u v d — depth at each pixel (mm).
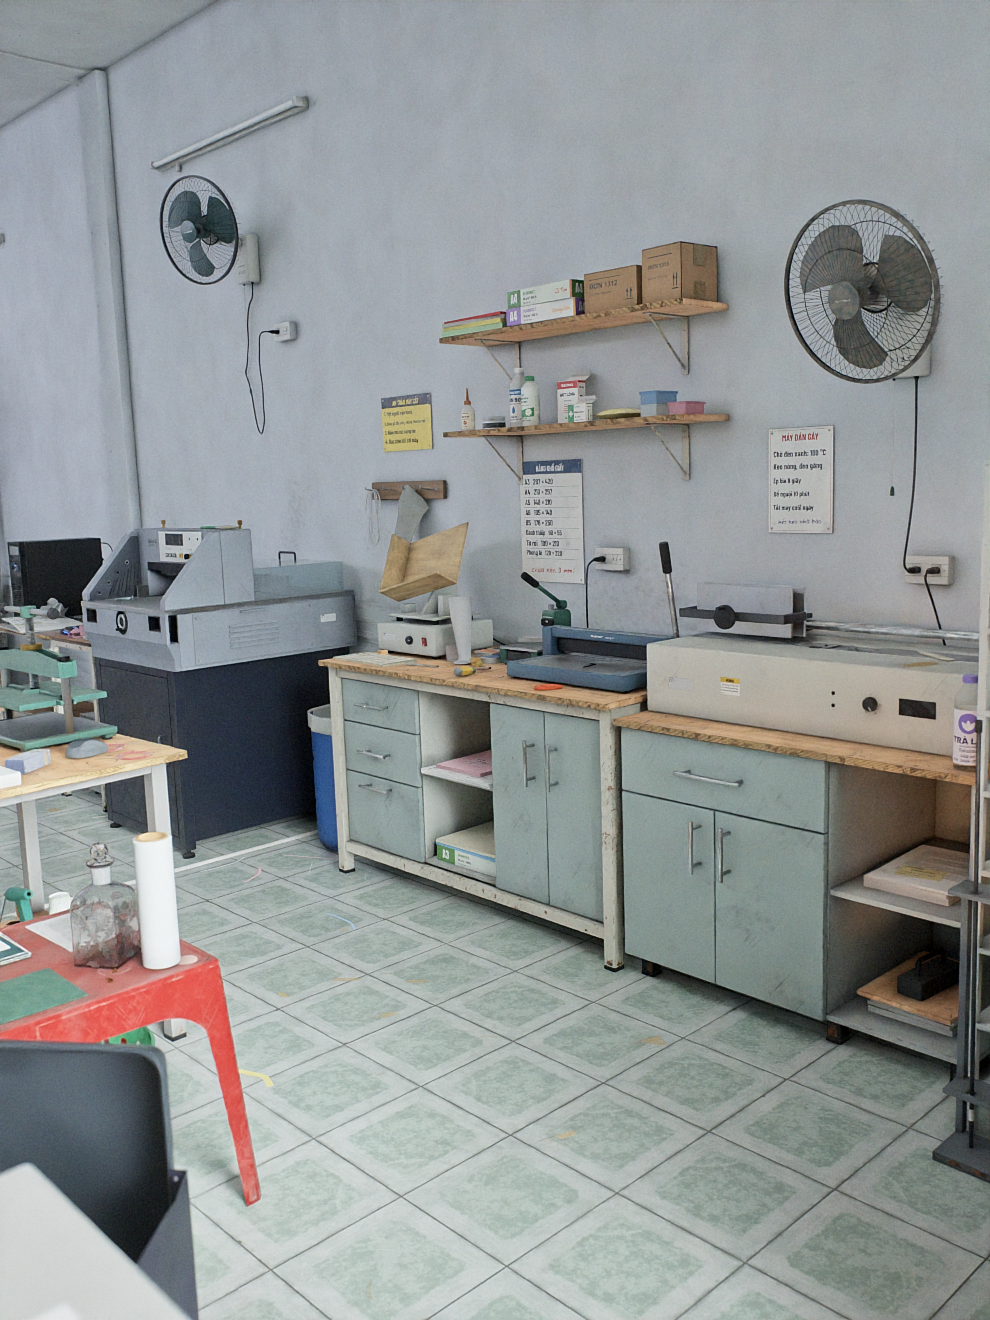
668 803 3096
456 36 4123
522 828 3560
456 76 4147
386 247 4536
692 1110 2593
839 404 3237
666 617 3768
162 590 4933
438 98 4226
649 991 3197
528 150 3946
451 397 4375
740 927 2975
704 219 3478
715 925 3038
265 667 4639
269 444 5289
